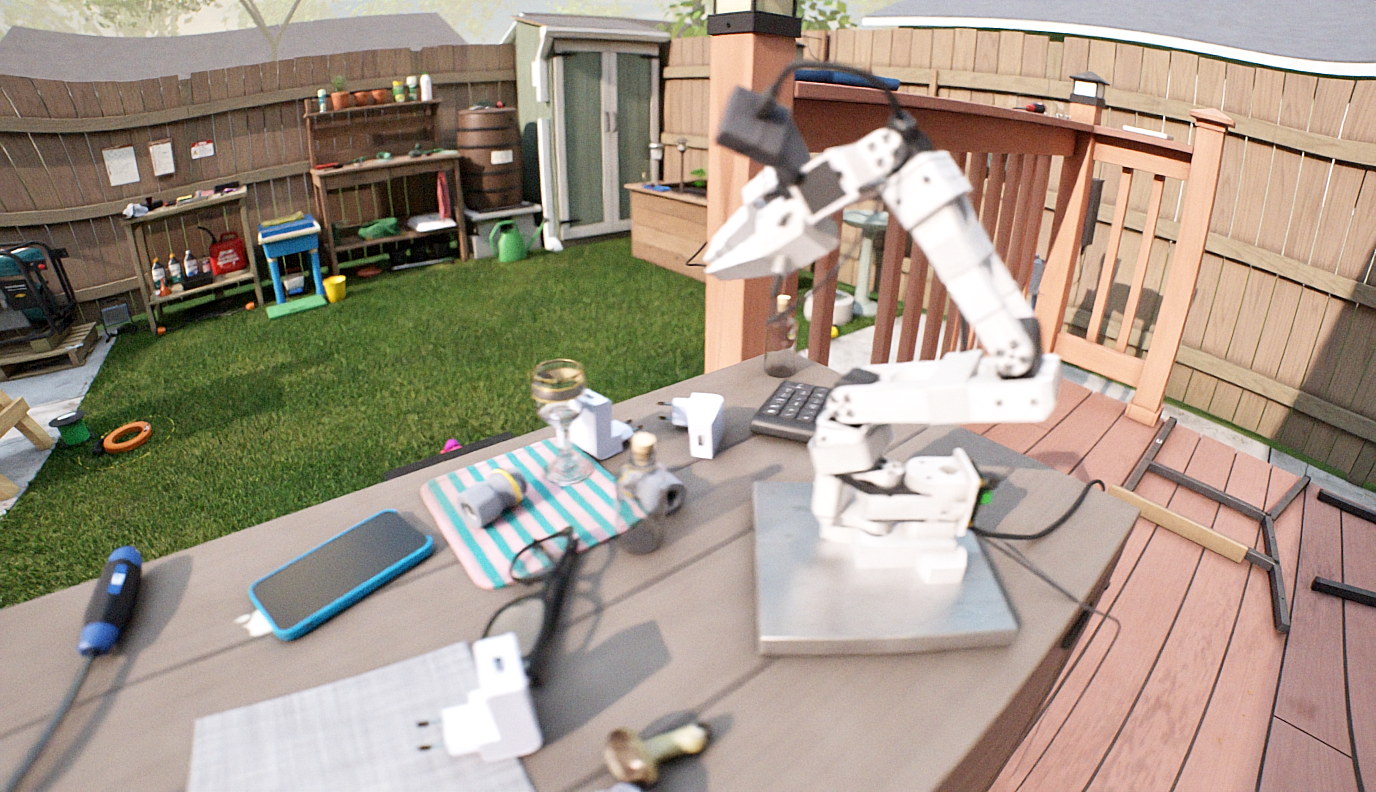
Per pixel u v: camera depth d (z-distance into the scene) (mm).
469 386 2821
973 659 381
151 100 3150
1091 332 1999
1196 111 1427
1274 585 1061
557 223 5148
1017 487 567
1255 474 1539
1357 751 706
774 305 376
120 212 3222
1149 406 1816
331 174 3857
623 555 471
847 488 444
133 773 238
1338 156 1866
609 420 580
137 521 1669
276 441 2258
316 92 3999
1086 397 2009
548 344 3276
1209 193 1492
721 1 796
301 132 4066
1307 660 881
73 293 2959
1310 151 1957
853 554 453
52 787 229
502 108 4662
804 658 385
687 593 437
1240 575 1150
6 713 260
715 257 438
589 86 4839
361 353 3125
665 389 734
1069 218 1871
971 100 3287
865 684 366
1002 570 461
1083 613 453
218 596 373
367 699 322
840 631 384
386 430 2403
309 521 472
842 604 407
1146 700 887
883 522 437
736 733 332
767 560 446
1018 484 571
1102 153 1760
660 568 460
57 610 323
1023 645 390
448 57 4648
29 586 1315
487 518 474
